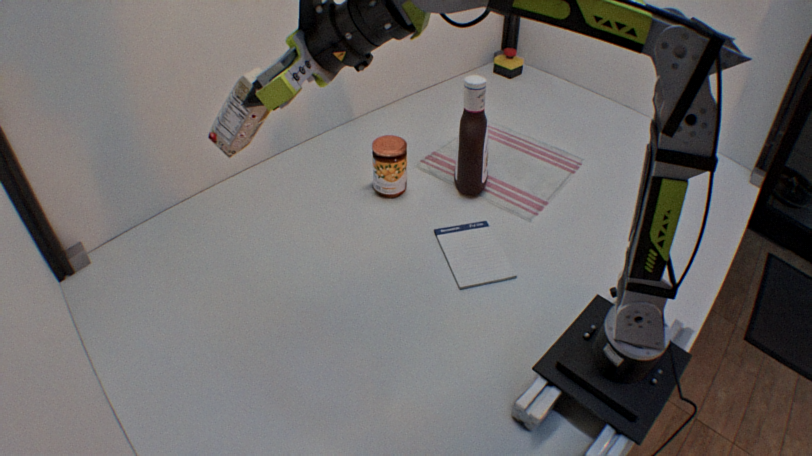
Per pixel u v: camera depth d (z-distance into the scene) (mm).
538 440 596
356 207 958
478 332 735
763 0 885
